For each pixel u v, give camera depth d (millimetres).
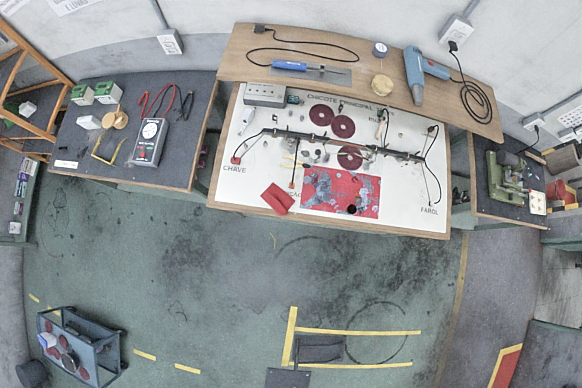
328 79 663
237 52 676
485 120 667
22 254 1635
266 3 609
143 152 869
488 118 670
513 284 1706
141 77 991
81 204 1751
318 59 676
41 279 1629
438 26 540
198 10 640
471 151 939
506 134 950
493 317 1660
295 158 908
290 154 1004
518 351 1587
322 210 971
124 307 1641
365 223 970
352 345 1640
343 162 997
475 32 493
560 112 579
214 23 707
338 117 1021
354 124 1023
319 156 994
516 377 1462
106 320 1615
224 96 1236
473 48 561
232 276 1704
